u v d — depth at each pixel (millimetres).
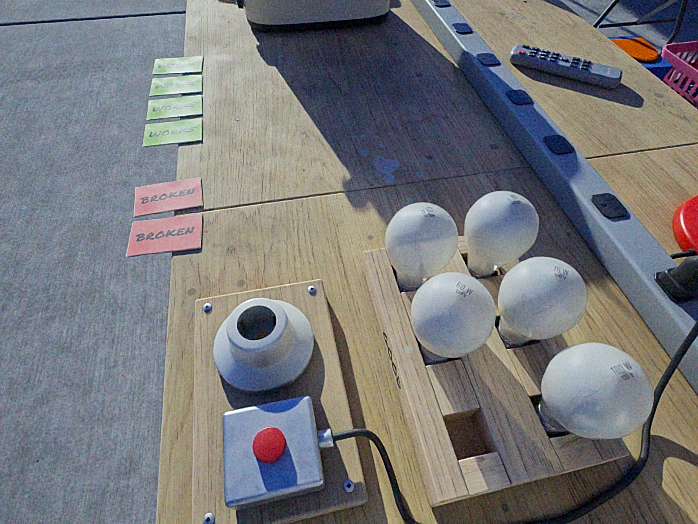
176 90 594
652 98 608
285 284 396
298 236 433
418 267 304
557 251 427
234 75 625
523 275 276
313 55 667
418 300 272
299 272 405
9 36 2457
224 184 479
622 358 236
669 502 290
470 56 609
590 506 283
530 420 290
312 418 277
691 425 323
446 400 298
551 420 277
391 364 336
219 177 486
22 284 1396
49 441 1097
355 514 282
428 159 514
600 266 416
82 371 1216
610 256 402
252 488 251
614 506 288
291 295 368
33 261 1455
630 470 299
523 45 661
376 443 289
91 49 2381
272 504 270
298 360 319
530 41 711
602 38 723
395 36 713
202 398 311
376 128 551
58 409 1148
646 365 352
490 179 493
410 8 784
